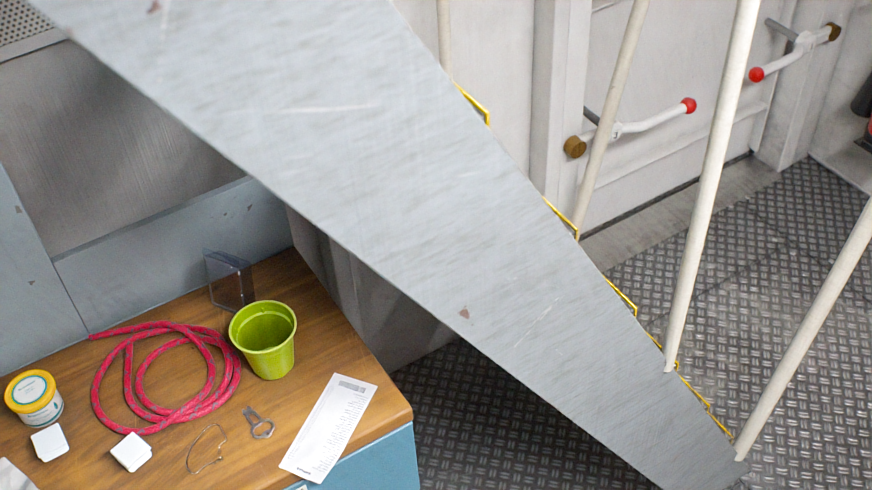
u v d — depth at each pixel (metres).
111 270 1.254
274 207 1.349
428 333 2.255
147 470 1.135
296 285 1.355
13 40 1.212
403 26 0.685
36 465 1.148
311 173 0.728
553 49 1.757
